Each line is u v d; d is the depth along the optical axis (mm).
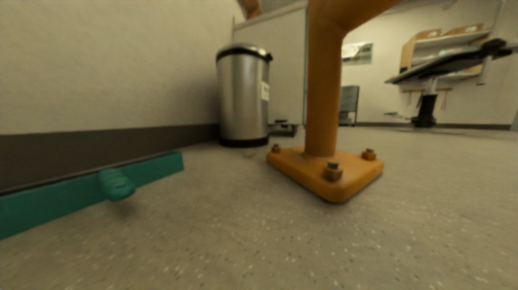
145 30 347
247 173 264
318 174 190
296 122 760
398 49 1965
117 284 74
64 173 226
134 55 329
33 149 193
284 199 174
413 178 221
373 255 93
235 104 471
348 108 2102
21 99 183
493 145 516
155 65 385
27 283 70
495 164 280
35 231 107
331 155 256
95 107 266
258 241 110
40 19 192
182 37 466
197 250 100
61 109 222
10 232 100
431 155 369
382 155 379
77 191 136
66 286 71
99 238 104
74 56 231
